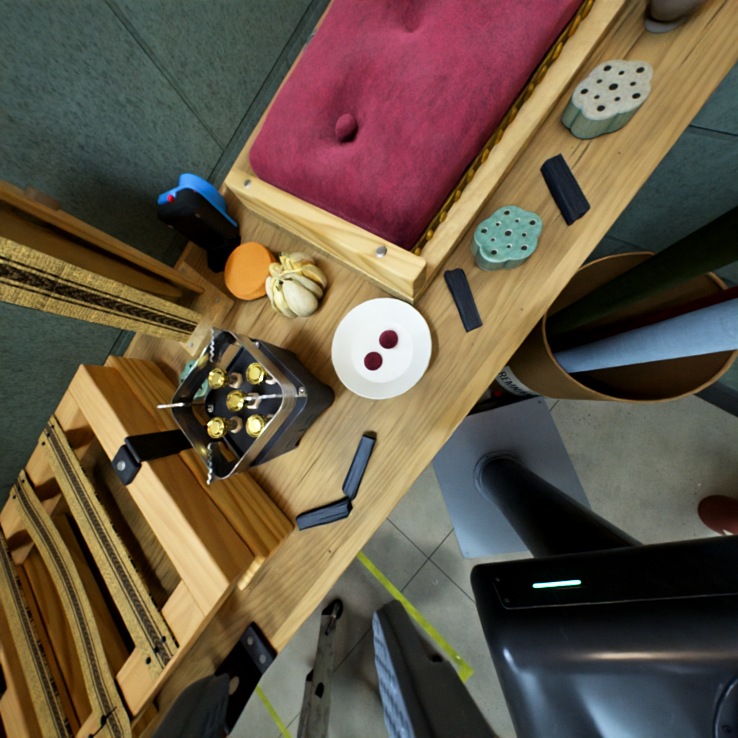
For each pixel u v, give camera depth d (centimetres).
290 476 23.3
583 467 78.2
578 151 18.3
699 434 70.1
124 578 18.0
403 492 19.8
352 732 92.1
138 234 28.4
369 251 17.6
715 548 16.6
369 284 22.8
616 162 17.4
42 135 19.7
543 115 17.7
